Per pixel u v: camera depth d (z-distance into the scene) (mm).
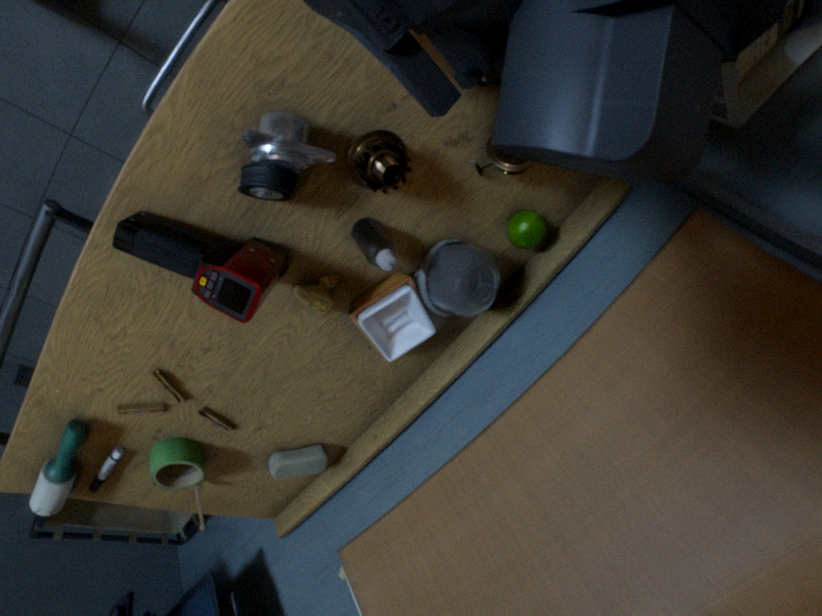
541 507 278
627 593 216
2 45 811
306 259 534
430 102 221
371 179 437
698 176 550
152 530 1138
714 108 495
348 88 423
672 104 97
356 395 743
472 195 577
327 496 836
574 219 674
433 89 219
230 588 983
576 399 292
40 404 486
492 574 280
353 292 598
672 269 273
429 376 768
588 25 105
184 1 917
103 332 470
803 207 452
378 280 603
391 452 801
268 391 650
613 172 135
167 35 951
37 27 818
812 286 205
